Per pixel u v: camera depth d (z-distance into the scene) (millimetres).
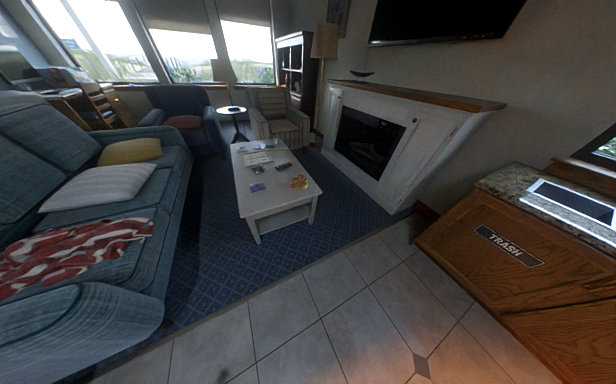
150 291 696
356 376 691
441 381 688
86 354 495
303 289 952
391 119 1222
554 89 737
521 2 713
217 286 944
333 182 1847
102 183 825
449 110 871
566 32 670
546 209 582
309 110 2845
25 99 1097
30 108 918
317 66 2420
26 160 790
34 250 555
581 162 746
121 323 517
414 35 1135
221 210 1423
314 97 2715
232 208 1448
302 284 973
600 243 481
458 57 1011
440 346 778
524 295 685
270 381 670
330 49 1684
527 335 708
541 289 636
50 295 413
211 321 816
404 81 1352
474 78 972
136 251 676
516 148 894
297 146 2218
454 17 928
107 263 616
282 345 758
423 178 1155
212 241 1176
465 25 897
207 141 1833
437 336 807
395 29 1239
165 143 1483
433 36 1040
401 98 1093
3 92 1149
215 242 1171
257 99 2126
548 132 785
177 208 1148
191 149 1830
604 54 607
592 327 540
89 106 2163
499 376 703
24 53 1790
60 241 580
